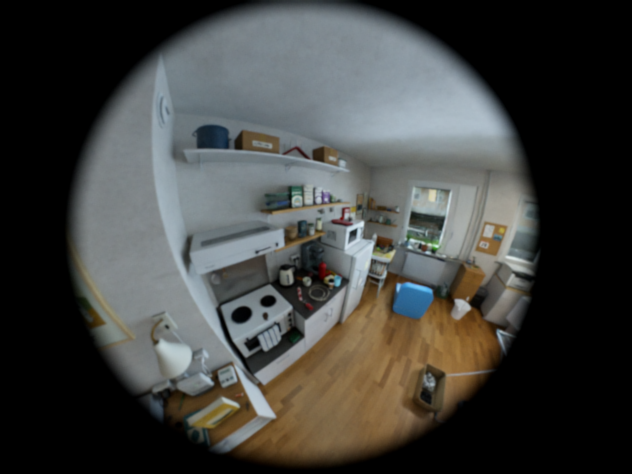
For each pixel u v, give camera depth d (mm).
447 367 677
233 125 757
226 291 1018
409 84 346
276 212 973
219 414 272
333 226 1413
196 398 350
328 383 889
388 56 240
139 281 290
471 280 1178
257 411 388
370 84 420
